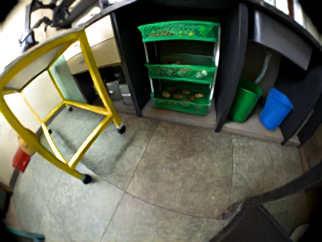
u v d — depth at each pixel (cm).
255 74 66.1
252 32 23.5
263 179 36.6
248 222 15.6
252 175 41.3
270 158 43.3
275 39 16.4
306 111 18.8
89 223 32.7
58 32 69.9
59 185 47.4
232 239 13.4
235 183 41.8
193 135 69.0
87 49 33.6
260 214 15.4
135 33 52.2
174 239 28.1
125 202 43.8
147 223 35.5
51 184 46.6
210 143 62.7
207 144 62.6
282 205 17.5
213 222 30.8
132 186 50.2
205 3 25.5
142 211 40.2
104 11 28.4
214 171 49.9
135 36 53.3
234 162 50.4
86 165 60.4
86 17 68.8
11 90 14.9
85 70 68.5
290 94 35.7
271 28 13.8
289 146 41.1
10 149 36.9
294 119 32.1
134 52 58.1
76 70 68.7
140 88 76.1
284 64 35.8
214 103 80.5
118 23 37.1
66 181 50.6
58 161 31.9
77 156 42.8
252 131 55.7
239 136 61.8
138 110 81.6
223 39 49.3
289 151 38.5
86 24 34.7
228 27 33.9
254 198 20.0
